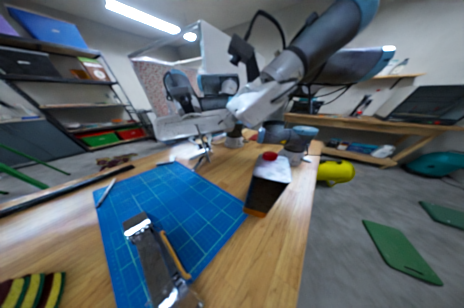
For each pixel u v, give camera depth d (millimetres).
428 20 1161
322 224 981
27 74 1463
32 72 1480
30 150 1711
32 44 1492
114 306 167
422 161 1519
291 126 2536
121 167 491
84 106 1893
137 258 214
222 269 202
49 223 275
